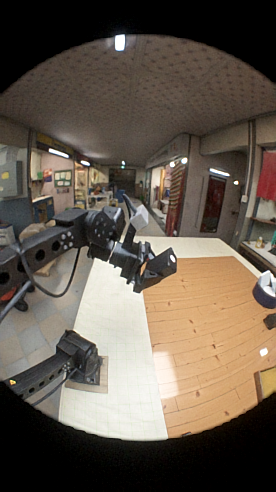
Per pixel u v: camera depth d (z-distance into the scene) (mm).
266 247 1378
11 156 1459
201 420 124
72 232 183
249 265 938
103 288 667
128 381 273
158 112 1451
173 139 2593
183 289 699
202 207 2794
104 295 623
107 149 4046
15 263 99
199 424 112
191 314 542
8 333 750
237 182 2469
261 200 1318
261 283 599
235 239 1552
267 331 376
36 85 486
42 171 3750
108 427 113
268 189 1034
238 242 1515
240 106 800
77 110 1270
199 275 818
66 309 1315
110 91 936
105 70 574
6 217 1884
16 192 1633
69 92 807
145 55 412
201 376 276
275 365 194
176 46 282
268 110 608
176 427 117
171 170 6079
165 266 280
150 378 287
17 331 829
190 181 2533
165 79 714
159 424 133
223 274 827
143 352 378
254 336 376
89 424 109
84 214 203
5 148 1345
